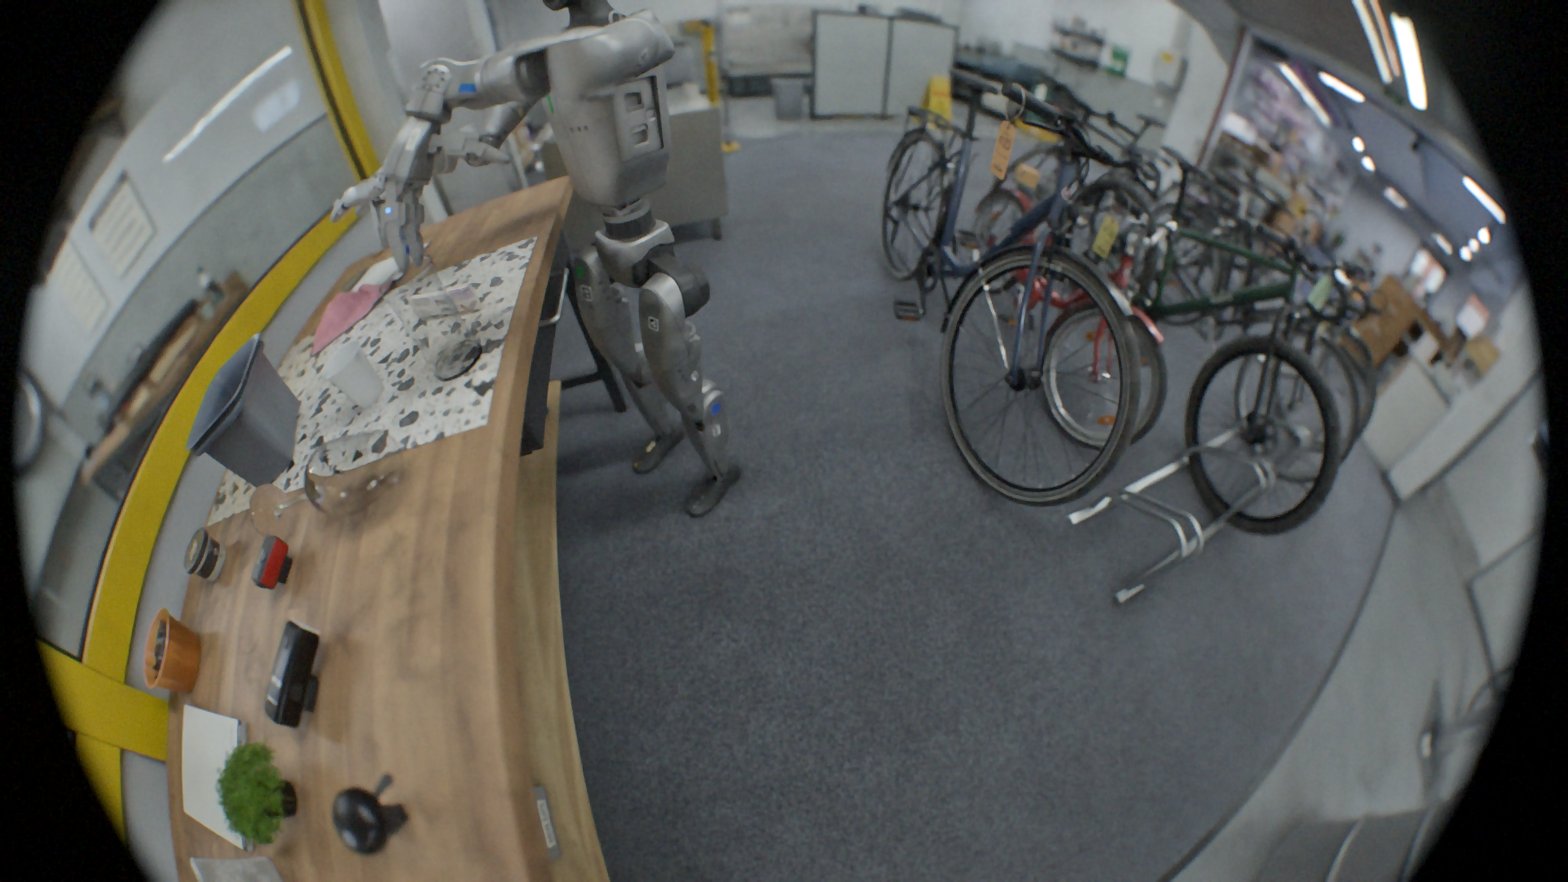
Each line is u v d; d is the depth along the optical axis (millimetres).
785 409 1444
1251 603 918
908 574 1106
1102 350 1645
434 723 225
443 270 617
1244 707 724
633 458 1339
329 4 386
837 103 3797
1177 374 1573
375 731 210
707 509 1216
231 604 242
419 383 438
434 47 1252
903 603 1060
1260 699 720
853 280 1893
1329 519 1038
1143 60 2537
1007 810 723
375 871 137
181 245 541
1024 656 951
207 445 235
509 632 299
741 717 903
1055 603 1026
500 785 206
